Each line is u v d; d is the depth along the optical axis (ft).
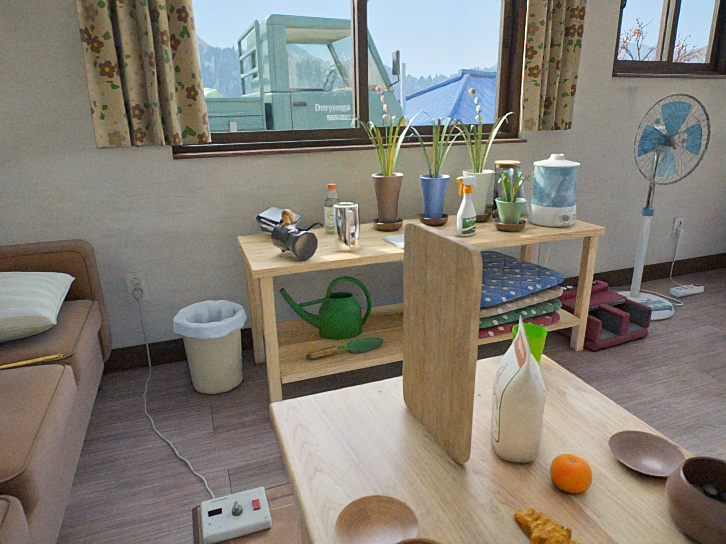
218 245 6.727
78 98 5.679
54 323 4.327
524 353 2.606
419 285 2.852
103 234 6.196
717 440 5.156
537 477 2.631
